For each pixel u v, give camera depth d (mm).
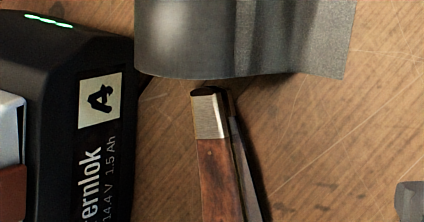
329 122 325
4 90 336
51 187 343
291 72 327
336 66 319
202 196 350
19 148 329
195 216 373
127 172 384
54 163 341
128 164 383
